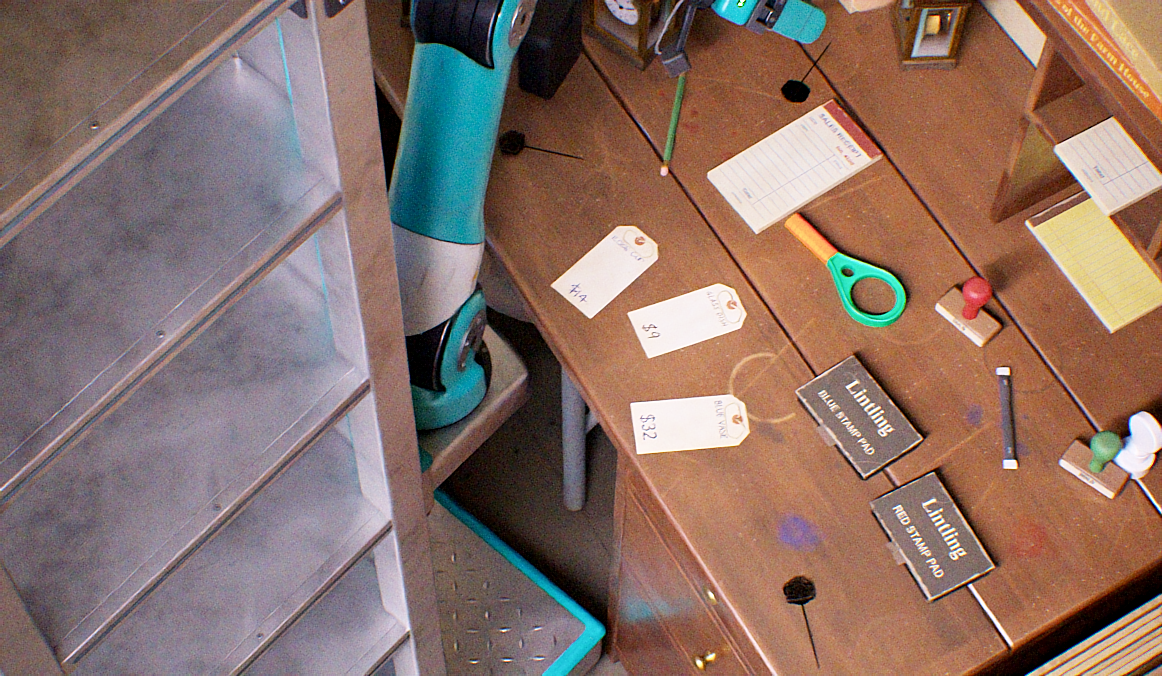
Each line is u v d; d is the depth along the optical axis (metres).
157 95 1.160
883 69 2.282
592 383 2.096
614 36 2.275
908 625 1.977
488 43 1.809
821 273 2.159
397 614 2.071
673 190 2.205
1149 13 1.767
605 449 2.907
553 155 2.224
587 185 2.207
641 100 2.259
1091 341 2.124
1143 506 2.037
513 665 2.605
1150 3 1.772
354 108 1.339
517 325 2.999
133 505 1.571
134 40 1.169
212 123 1.421
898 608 1.985
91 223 1.383
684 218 2.188
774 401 2.088
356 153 1.378
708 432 2.070
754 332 2.125
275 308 1.653
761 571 2.002
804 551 2.011
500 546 2.682
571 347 2.115
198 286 1.360
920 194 2.206
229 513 1.579
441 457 2.103
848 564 2.006
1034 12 1.842
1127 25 1.760
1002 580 1.999
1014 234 2.183
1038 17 1.840
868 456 2.040
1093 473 2.034
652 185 2.207
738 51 2.291
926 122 2.249
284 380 1.623
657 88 2.267
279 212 1.388
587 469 2.893
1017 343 2.122
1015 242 2.179
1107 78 1.800
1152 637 2.031
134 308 1.352
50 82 1.155
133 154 1.409
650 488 2.044
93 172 1.402
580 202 2.196
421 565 1.981
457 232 1.939
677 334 2.121
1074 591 1.994
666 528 2.212
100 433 1.599
